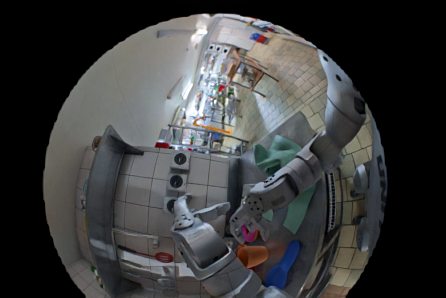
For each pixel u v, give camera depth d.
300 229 0.211
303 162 0.132
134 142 1.286
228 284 0.075
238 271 0.088
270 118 1.509
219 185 0.631
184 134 4.500
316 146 0.120
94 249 0.183
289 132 0.279
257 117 1.920
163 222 0.510
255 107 1.982
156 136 2.217
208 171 0.626
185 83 2.941
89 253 0.251
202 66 3.274
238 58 0.879
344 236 0.314
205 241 0.108
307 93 0.639
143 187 0.508
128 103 0.749
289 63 0.607
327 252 0.261
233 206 0.614
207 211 0.225
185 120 4.511
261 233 0.239
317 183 0.184
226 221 0.588
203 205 0.587
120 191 0.459
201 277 0.085
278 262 0.243
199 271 0.088
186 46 0.924
